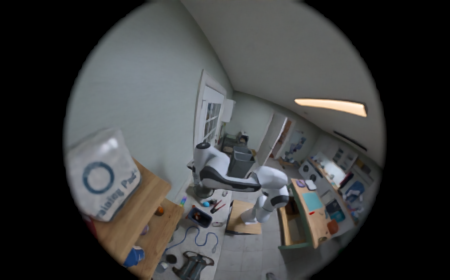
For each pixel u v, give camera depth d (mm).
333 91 255
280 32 125
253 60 538
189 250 258
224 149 3336
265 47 302
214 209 678
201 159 337
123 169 84
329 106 437
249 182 272
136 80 135
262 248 594
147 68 147
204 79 571
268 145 2614
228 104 1762
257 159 3277
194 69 412
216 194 861
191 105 581
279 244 590
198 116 738
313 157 2415
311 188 965
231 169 1839
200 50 342
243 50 418
